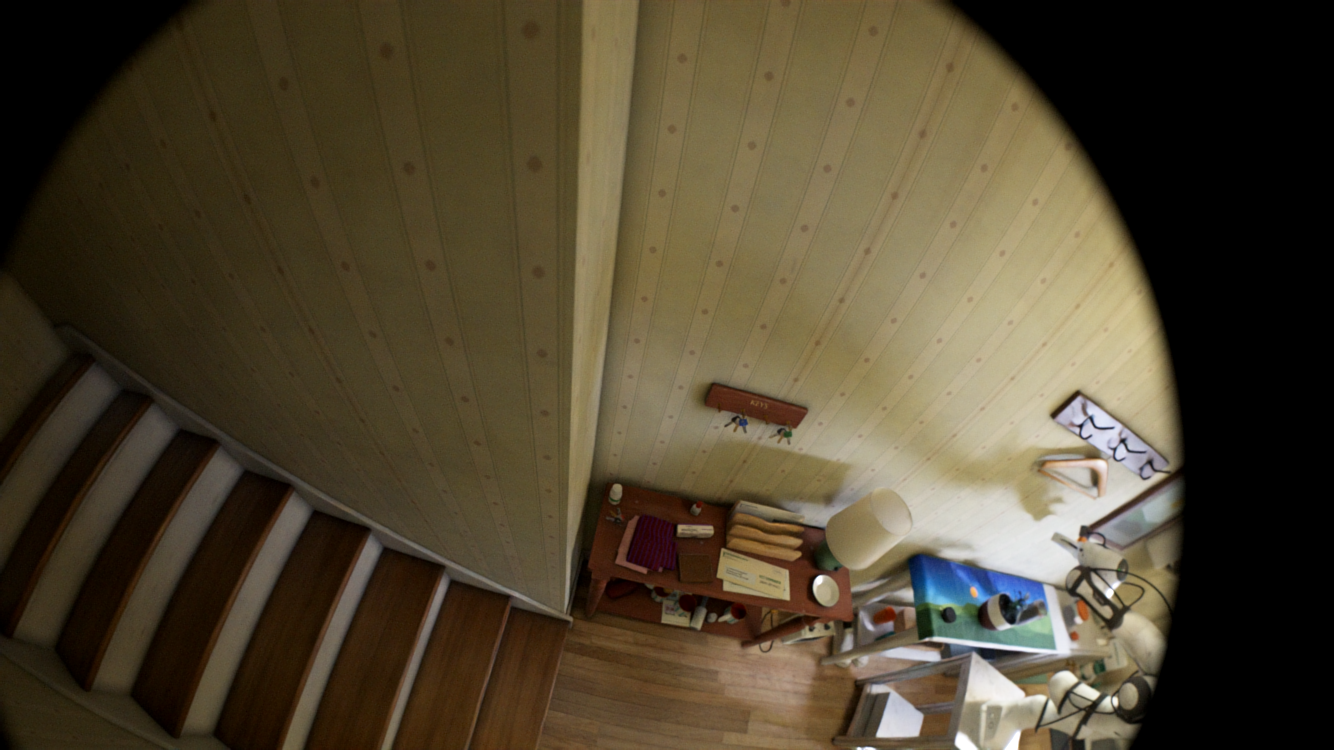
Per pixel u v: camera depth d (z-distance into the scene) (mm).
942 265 440
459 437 652
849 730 1387
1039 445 603
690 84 372
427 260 366
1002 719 733
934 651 1358
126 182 261
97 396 765
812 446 921
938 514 965
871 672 1624
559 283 363
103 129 184
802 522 1227
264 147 253
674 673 1684
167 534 838
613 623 1816
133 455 824
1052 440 571
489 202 300
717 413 930
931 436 745
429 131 245
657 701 1617
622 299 733
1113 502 577
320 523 1236
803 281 581
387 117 234
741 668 1686
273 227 342
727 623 1646
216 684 848
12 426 544
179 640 798
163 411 908
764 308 656
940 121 270
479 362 487
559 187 277
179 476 887
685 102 396
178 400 840
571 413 535
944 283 462
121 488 794
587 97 223
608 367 901
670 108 410
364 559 1275
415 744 1185
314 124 236
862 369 683
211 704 822
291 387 640
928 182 350
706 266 623
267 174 281
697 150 454
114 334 604
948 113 255
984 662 918
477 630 1426
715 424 964
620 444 1139
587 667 1703
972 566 1136
